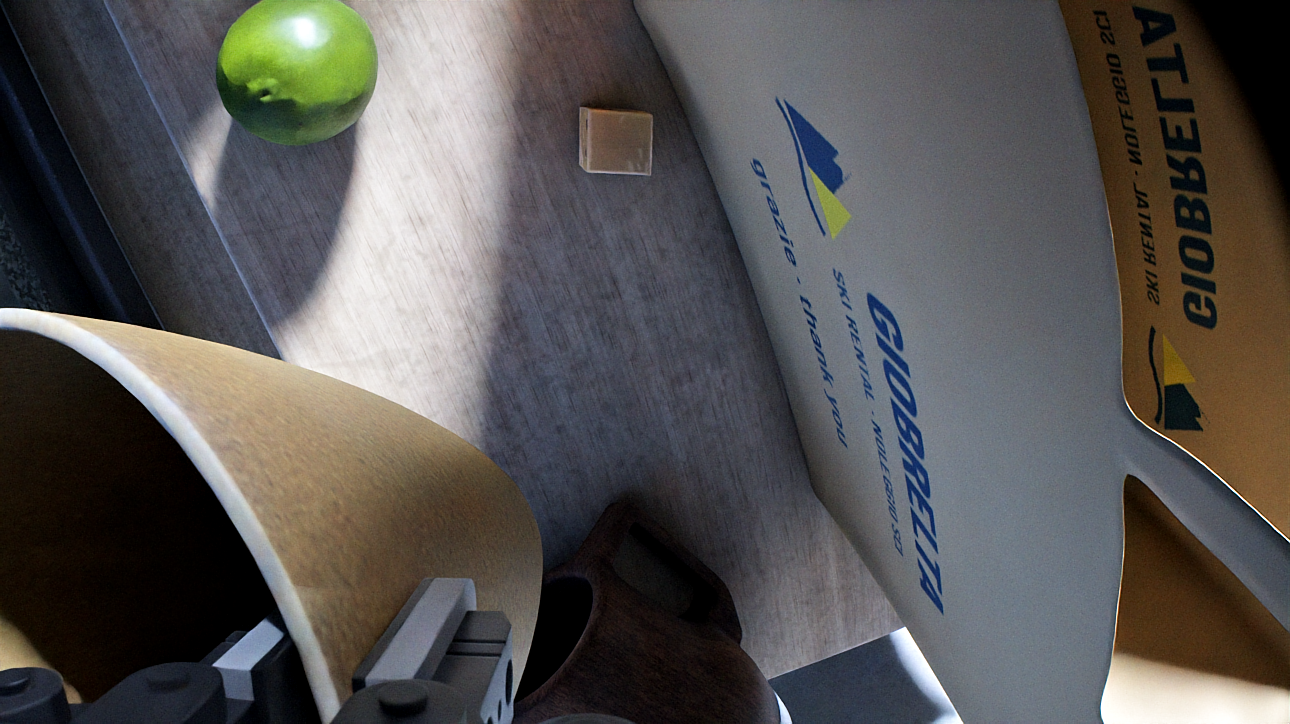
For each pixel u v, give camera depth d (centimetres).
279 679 9.6
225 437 10.8
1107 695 24.4
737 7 21.7
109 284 75.3
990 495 19.5
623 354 42.5
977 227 14.5
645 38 34.3
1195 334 22.0
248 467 10.6
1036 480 16.2
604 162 35.1
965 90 12.2
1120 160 22.7
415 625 10.3
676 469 45.6
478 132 37.3
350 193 39.1
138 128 73.1
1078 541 14.6
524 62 35.4
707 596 47.3
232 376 12.7
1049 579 16.8
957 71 12.1
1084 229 10.4
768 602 49.9
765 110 24.9
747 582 49.2
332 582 10.7
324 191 39.1
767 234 32.7
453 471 17.3
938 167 15.0
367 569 11.6
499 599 16.3
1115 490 12.3
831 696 94.6
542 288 41.0
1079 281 11.2
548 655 49.2
